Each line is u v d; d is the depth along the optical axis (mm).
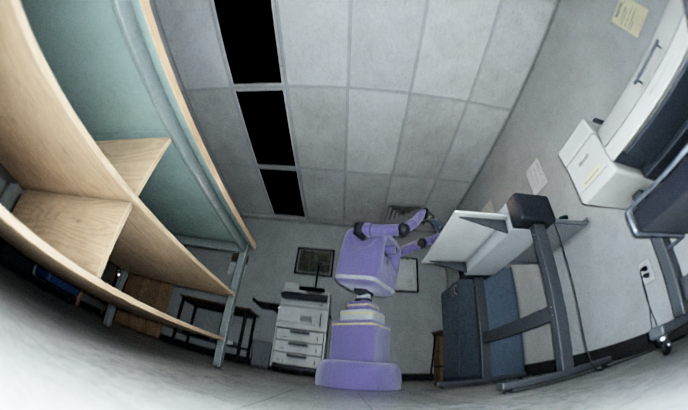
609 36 960
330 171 3466
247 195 4075
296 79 2396
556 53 1561
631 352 759
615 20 860
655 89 440
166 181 1263
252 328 3429
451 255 1778
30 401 79
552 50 1604
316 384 1465
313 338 2781
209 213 1498
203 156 1082
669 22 292
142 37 610
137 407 224
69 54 598
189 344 3275
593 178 805
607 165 722
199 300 3208
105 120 903
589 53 1191
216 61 2226
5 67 252
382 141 2969
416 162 3188
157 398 305
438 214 4062
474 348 1949
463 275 1877
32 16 399
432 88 2339
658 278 711
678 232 459
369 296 1878
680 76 323
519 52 1857
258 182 3779
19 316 281
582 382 557
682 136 452
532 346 1701
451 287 2724
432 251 1743
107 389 232
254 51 2144
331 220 4468
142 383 360
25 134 453
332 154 3208
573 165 933
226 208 1431
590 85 1250
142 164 824
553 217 1195
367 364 1403
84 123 909
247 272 4016
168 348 1810
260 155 3300
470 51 1964
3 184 1311
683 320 372
